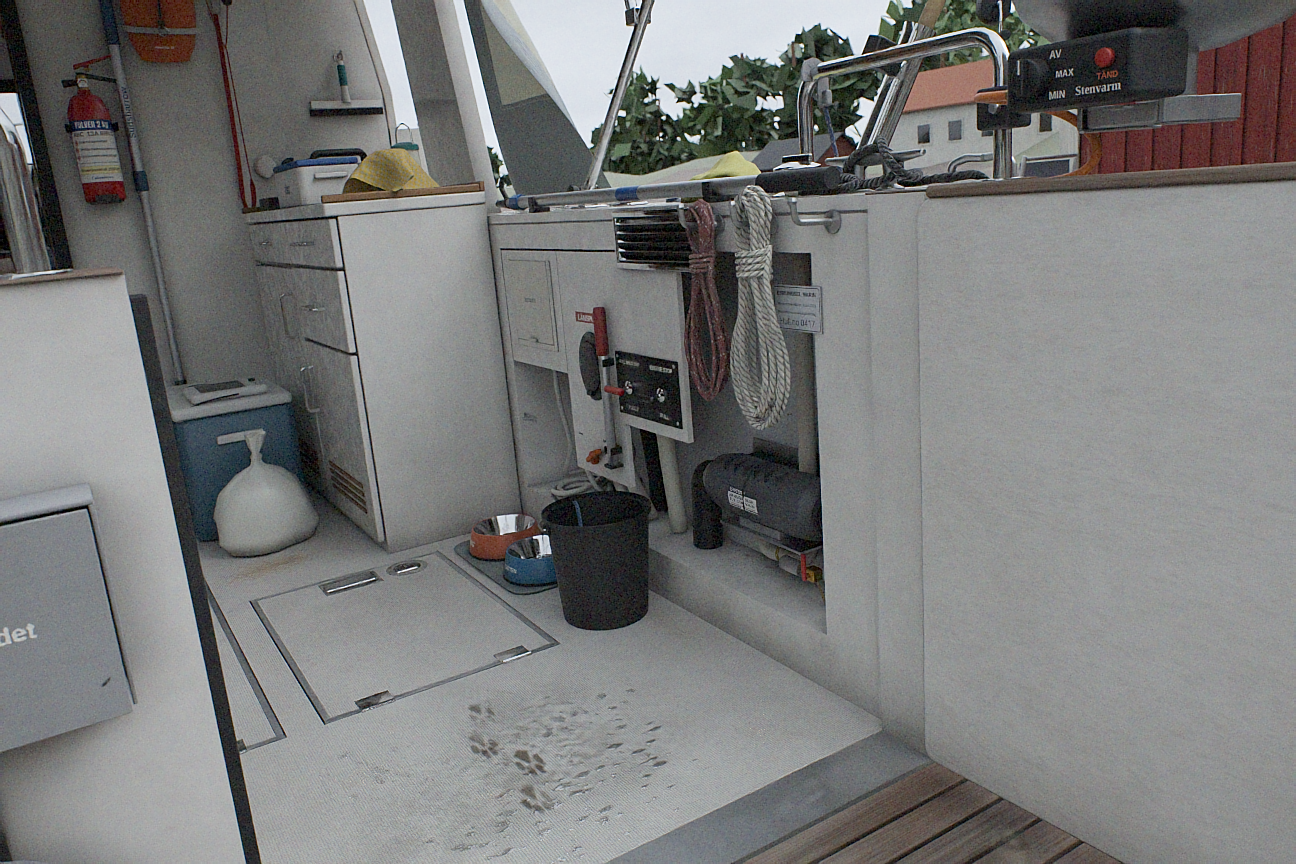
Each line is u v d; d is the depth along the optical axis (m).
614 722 1.576
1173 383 0.964
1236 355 0.909
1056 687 1.152
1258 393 0.899
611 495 2.042
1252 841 0.990
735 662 1.740
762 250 1.476
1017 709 1.207
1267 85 4.475
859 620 1.518
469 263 2.424
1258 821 0.980
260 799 1.447
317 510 2.850
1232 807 1.000
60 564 0.720
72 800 0.811
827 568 1.561
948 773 1.372
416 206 2.325
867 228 1.343
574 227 2.060
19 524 0.703
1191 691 1.012
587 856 1.262
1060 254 1.037
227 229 3.088
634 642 1.850
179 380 3.045
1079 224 1.012
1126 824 1.109
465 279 2.425
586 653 1.822
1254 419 0.907
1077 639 1.115
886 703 1.471
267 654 1.929
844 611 1.545
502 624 1.977
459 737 1.570
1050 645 1.147
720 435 2.059
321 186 2.457
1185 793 1.041
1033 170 4.598
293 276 2.659
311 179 2.442
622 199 1.922
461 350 2.449
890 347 1.322
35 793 0.795
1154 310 0.965
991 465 1.166
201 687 0.851
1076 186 1.003
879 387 1.354
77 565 0.726
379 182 2.356
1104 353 1.018
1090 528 1.072
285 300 2.798
